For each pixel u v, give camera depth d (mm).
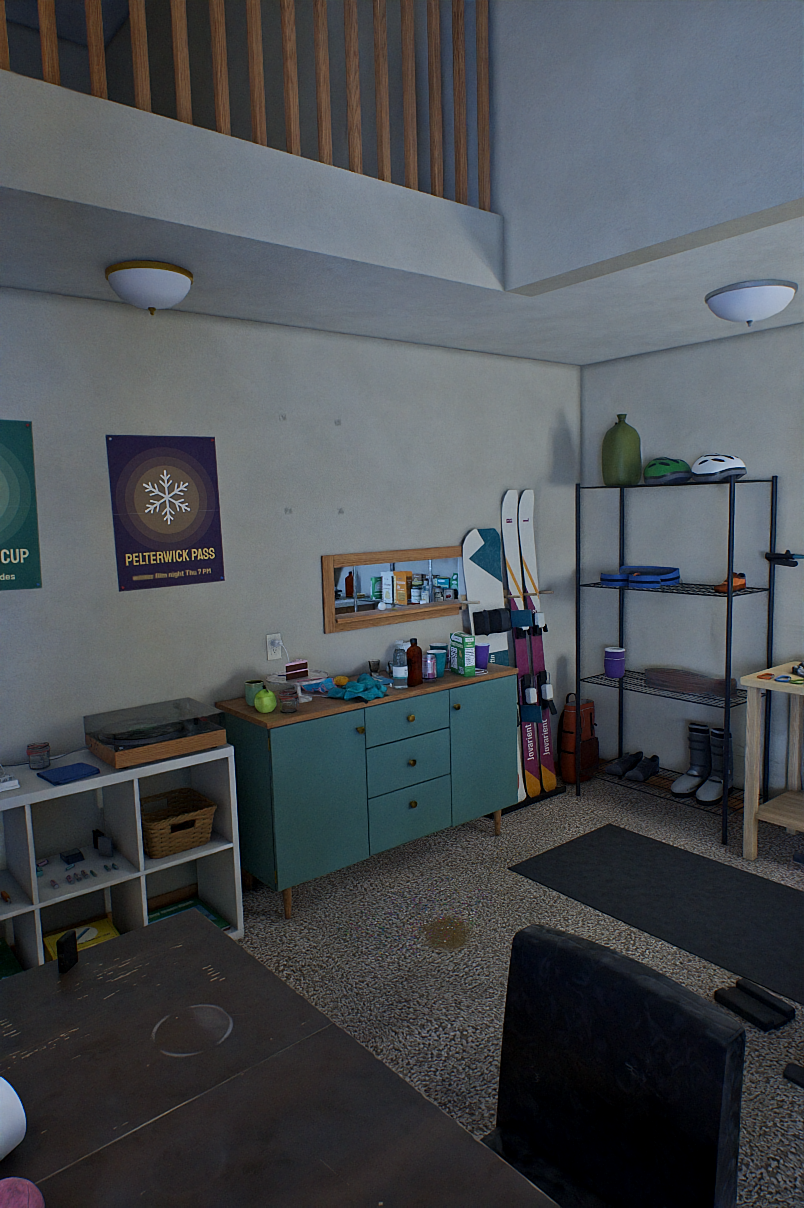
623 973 1173
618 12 2506
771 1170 1954
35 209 2063
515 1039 1292
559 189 2748
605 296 3108
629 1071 1142
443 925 3136
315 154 3845
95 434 2977
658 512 4372
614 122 2555
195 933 1408
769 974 2745
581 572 4827
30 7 5235
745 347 3904
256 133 2354
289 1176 889
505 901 3311
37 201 2011
